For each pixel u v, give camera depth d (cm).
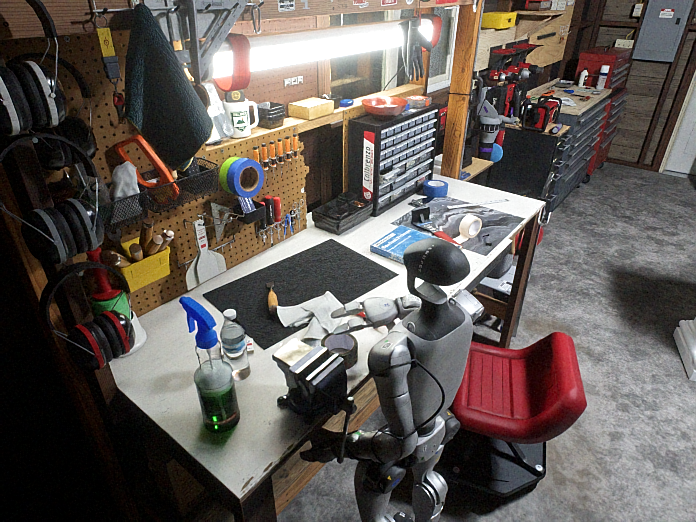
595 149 453.7
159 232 139.6
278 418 110.5
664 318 287.3
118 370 124.0
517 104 301.4
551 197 382.8
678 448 207.5
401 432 98.9
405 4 161.9
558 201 402.0
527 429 161.7
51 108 76.9
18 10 78.1
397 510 182.9
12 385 141.0
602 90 417.1
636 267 338.3
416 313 106.4
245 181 155.6
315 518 180.1
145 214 133.3
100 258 118.3
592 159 458.9
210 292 154.3
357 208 196.0
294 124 170.8
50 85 76.2
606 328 278.9
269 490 102.8
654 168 507.4
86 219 87.8
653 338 271.2
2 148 77.8
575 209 423.8
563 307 296.7
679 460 202.3
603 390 236.7
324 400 107.8
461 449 194.2
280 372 123.5
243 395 116.6
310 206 223.7
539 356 186.7
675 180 486.0
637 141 514.9
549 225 396.0
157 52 91.9
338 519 179.8
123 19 91.5
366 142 191.4
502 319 256.0
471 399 174.7
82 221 87.4
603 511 182.7
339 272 165.0
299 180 181.8
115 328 100.9
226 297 151.9
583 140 403.2
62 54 104.3
